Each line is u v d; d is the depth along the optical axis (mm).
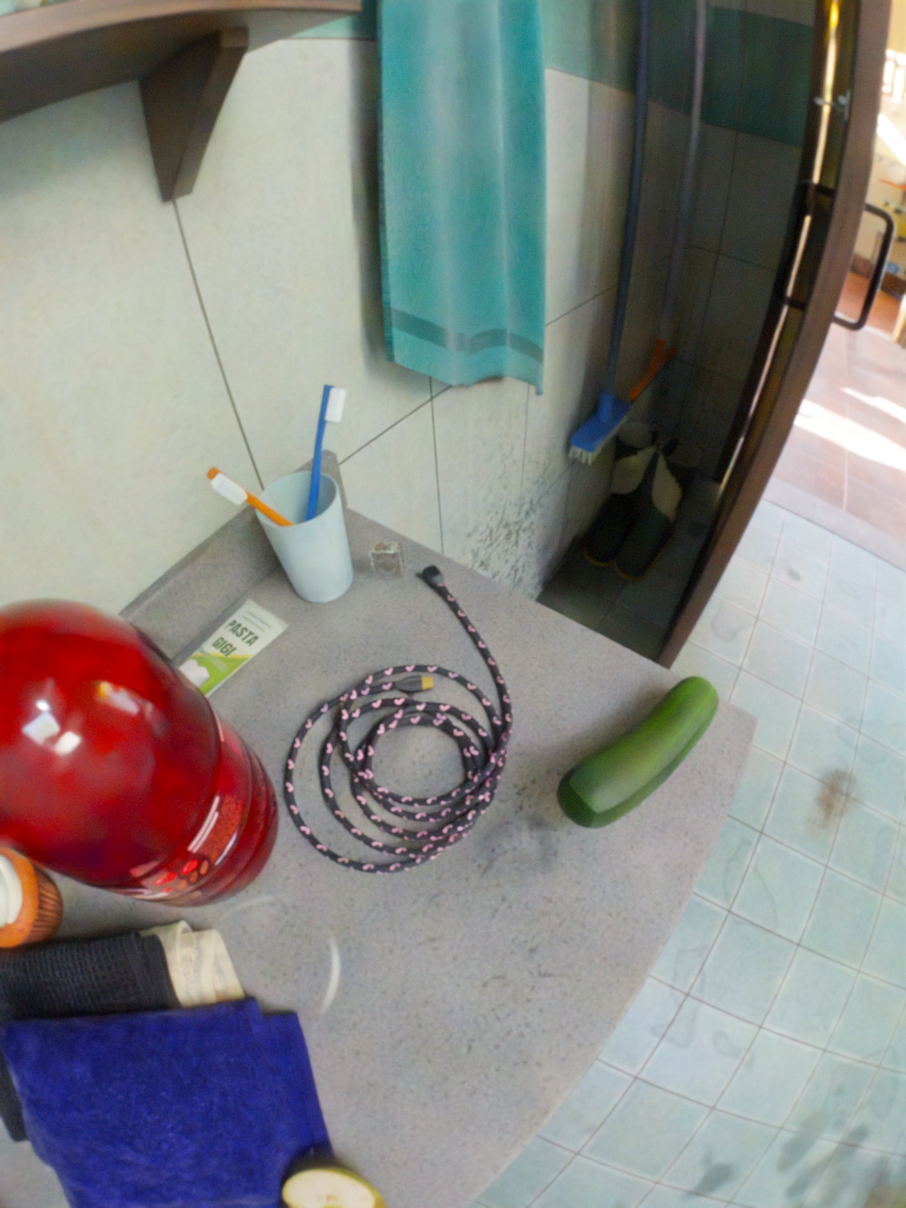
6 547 254
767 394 1030
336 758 349
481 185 387
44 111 133
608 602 1379
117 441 297
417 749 353
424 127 298
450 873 295
